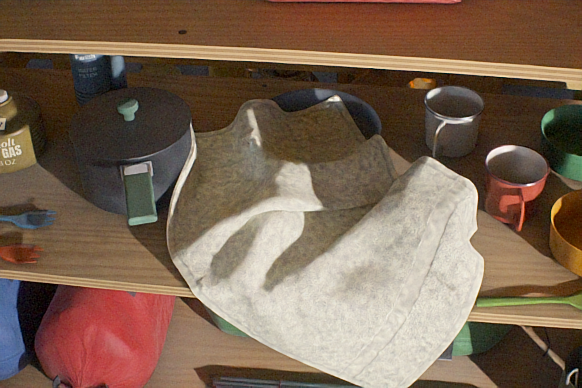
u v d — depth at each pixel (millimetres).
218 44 899
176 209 1200
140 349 1405
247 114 1318
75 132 1199
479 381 1464
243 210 1148
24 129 1278
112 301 1404
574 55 872
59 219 1226
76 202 1251
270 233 1137
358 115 1364
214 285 1119
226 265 1129
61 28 935
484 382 1462
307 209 1172
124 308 1418
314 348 1141
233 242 1149
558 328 1543
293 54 890
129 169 1164
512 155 1209
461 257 1082
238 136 1328
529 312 1079
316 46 891
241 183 1264
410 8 945
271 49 890
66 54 1694
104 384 1393
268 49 890
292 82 1460
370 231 1127
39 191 1271
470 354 1507
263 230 1134
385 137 1345
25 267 1157
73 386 1385
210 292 1117
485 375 1473
